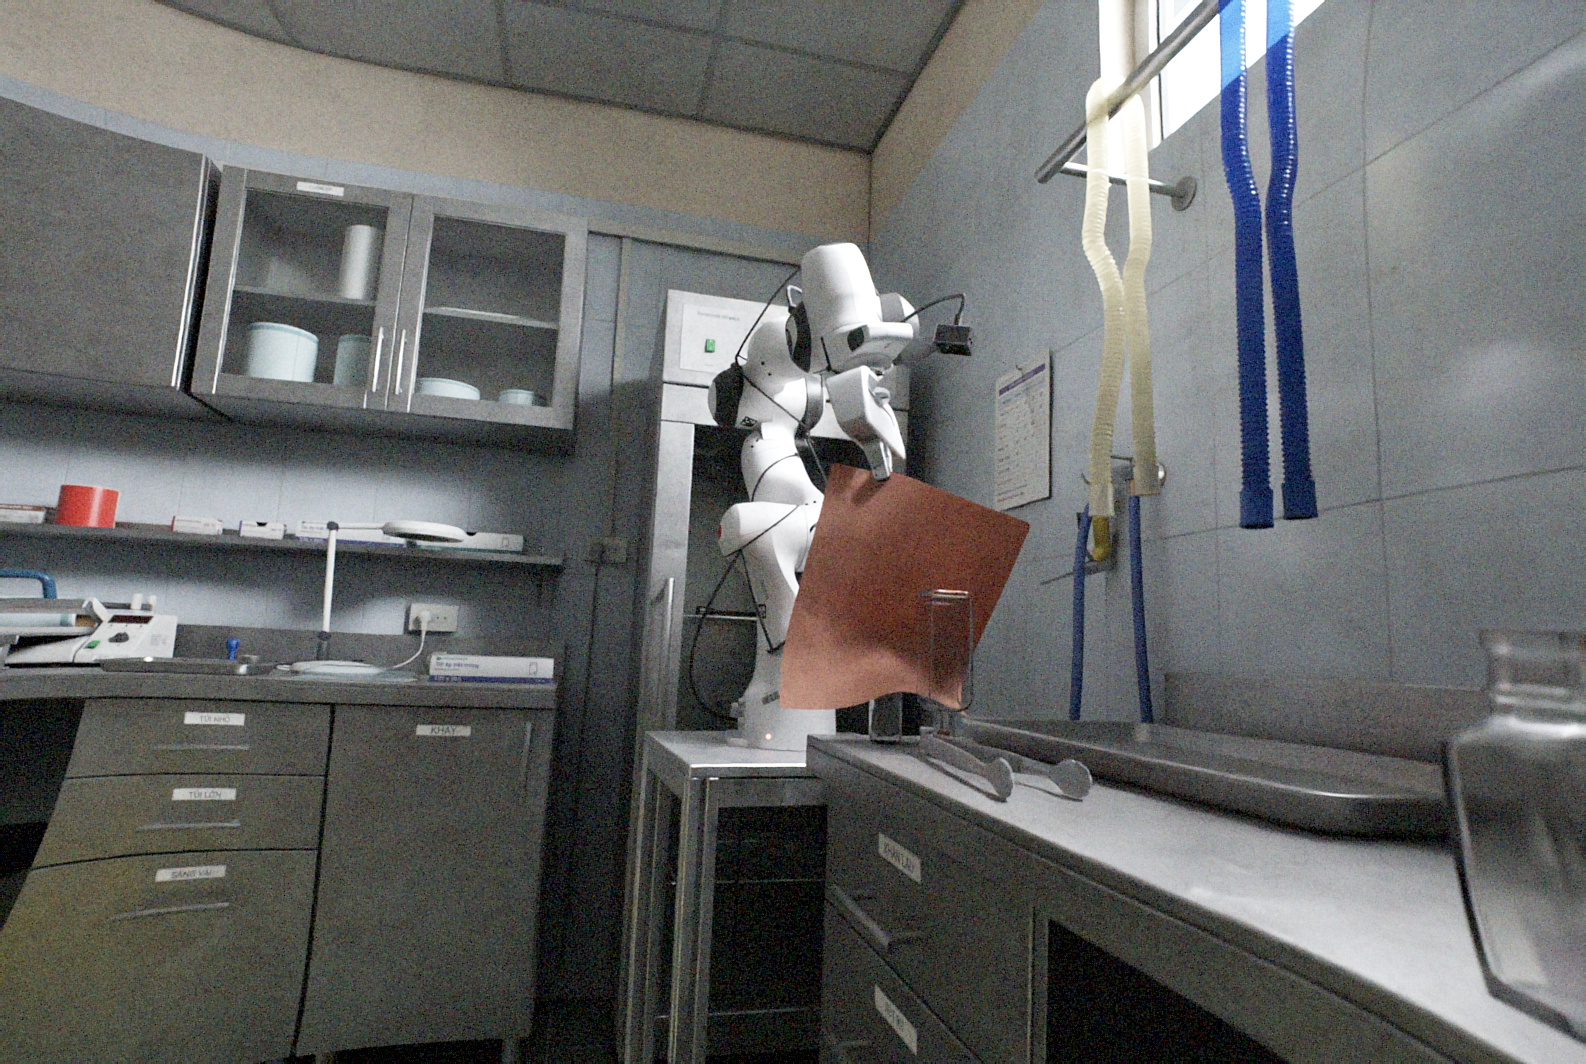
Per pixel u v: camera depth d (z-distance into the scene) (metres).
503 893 1.737
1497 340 0.794
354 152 2.405
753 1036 1.756
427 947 1.687
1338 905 0.381
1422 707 0.810
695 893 1.022
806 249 2.719
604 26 2.273
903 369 2.042
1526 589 0.753
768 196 2.711
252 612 2.189
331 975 1.638
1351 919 0.362
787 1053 1.826
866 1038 0.847
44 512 1.998
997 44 1.918
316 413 2.083
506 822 1.756
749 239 2.674
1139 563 1.223
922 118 2.369
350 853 1.675
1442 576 0.819
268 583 2.208
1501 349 0.790
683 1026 0.992
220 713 1.648
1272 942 0.335
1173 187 1.227
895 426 1.074
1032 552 1.591
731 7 2.188
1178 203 1.246
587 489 2.447
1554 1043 0.280
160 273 1.922
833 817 1.009
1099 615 1.371
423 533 1.951
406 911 1.687
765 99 2.564
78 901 1.565
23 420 2.124
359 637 2.231
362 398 2.026
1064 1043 0.540
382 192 2.099
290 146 2.362
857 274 1.013
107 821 1.584
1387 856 0.488
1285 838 0.526
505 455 2.402
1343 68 0.987
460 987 1.693
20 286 1.860
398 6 2.223
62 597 1.941
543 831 1.790
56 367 1.851
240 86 2.351
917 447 2.201
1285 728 0.969
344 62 2.430
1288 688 0.970
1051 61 1.663
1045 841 0.505
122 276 1.903
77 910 1.564
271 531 2.121
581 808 2.331
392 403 2.042
